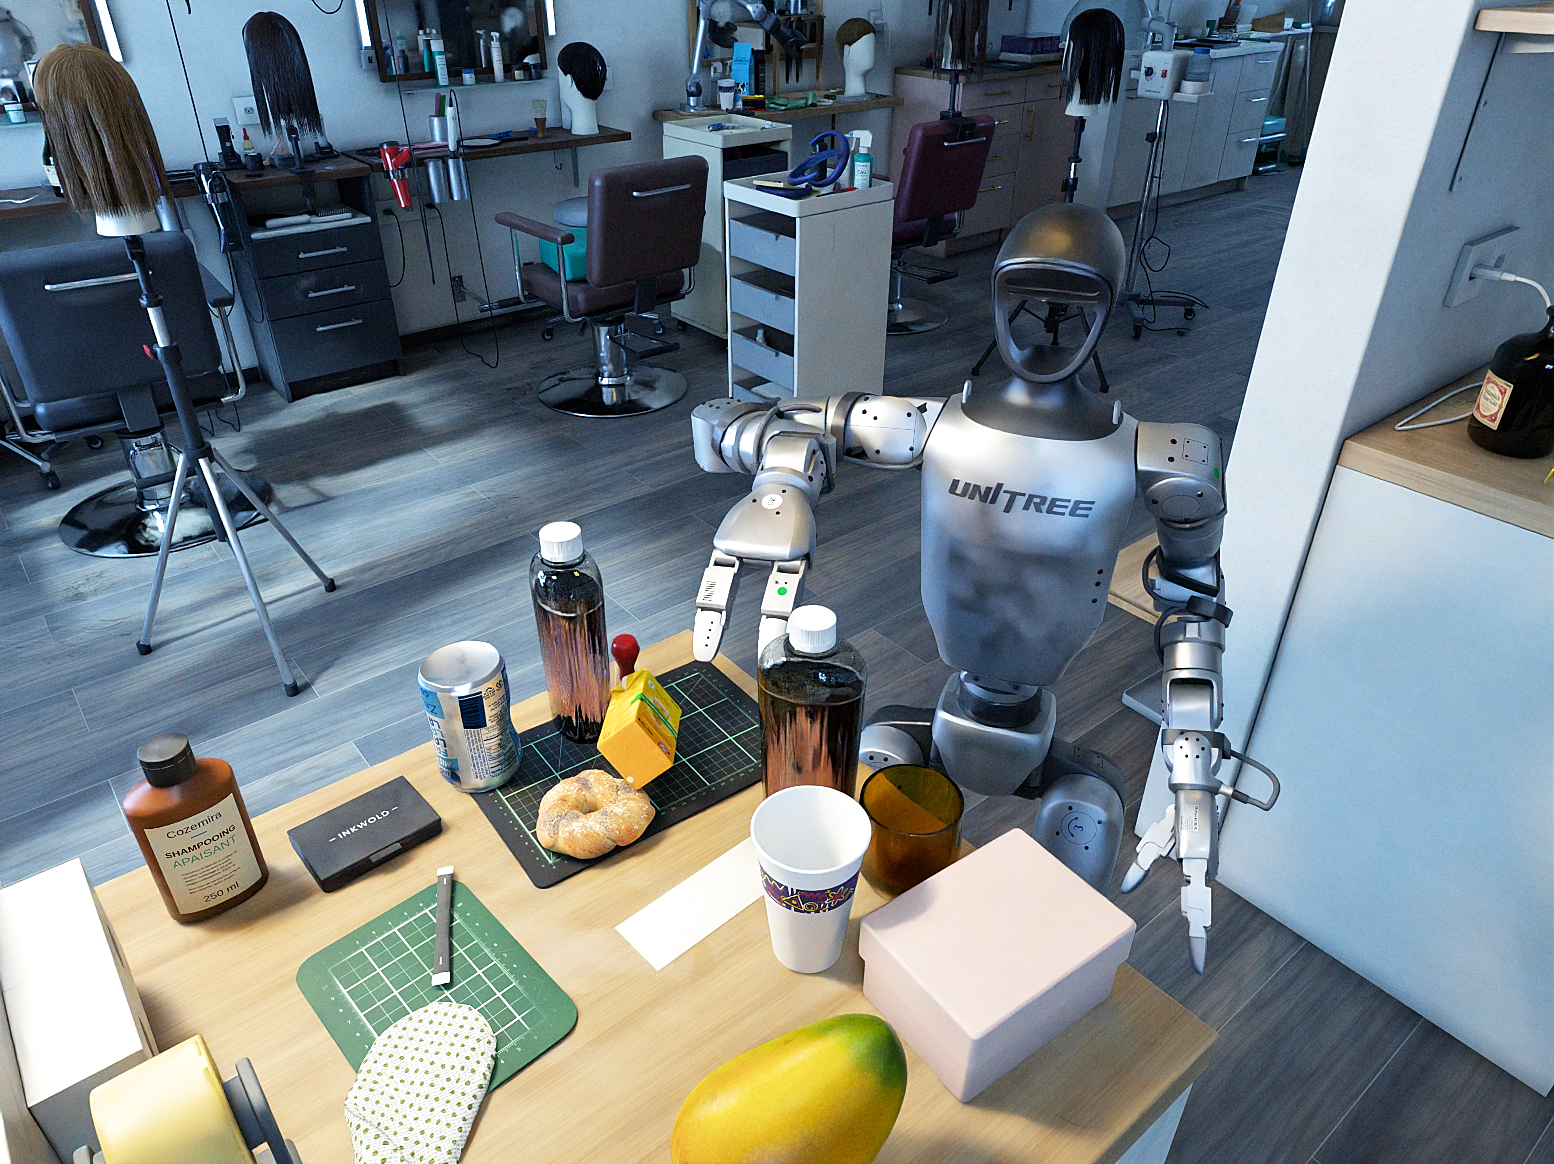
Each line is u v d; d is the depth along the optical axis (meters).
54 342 2.603
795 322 3.223
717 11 4.726
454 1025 0.700
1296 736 1.755
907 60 5.561
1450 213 1.439
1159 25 4.258
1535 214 1.652
